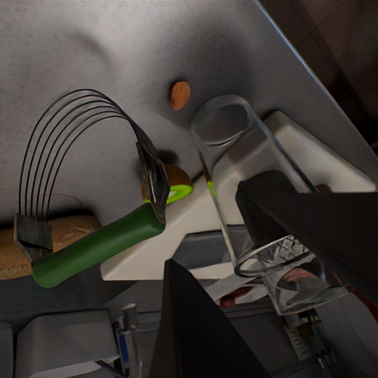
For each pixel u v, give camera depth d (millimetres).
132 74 234
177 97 251
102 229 176
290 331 1525
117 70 228
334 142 407
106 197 356
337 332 1703
